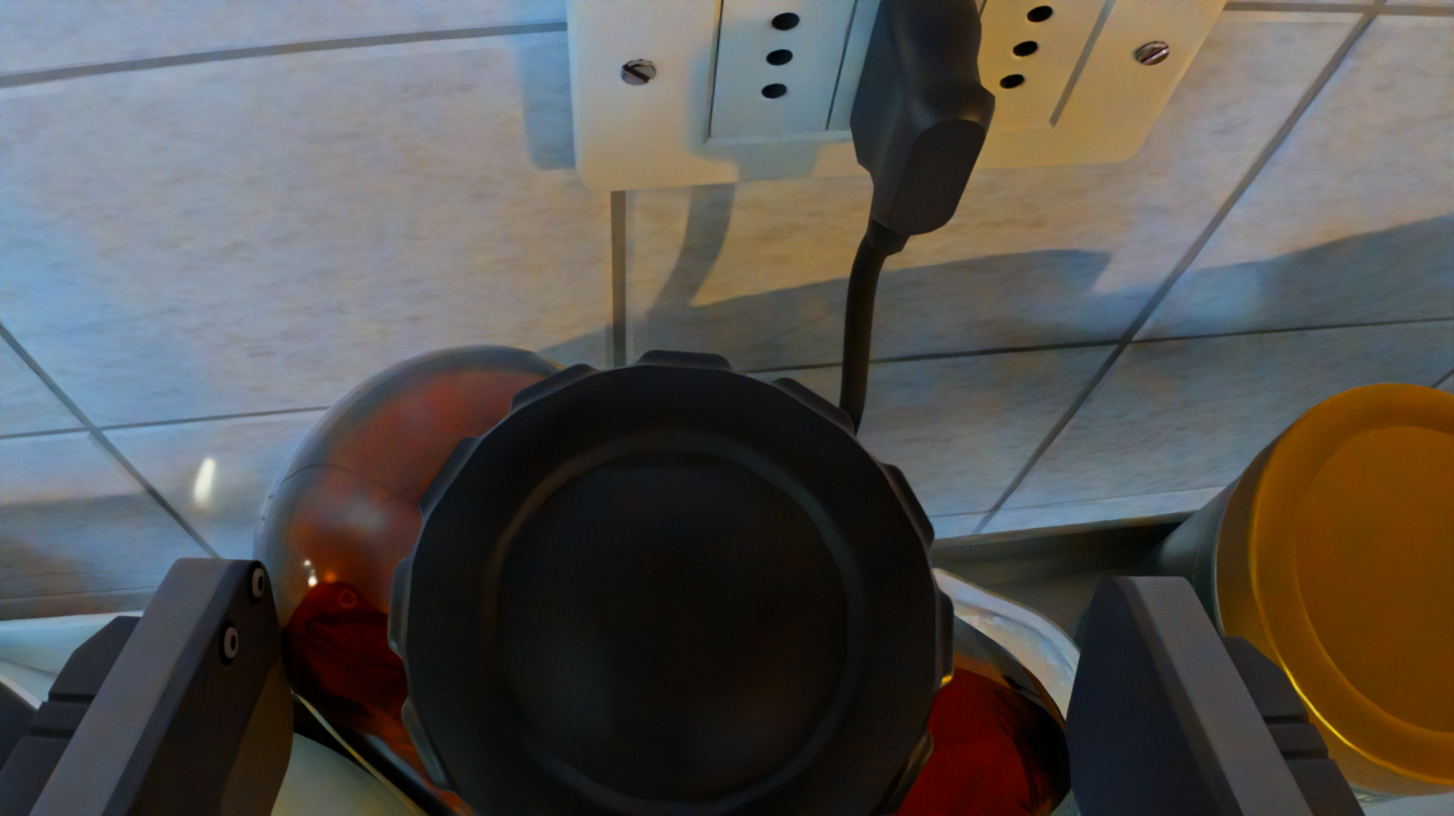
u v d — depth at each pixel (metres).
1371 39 0.245
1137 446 0.460
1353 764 0.254
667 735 0.068
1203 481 0.512
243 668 0.101
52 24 0.196
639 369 0.074
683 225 0.284
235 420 0.348
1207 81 0.254
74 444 0.347
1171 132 0.270
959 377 0.382
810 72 0.224
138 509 0.398
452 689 0.068
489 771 0.067
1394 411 0.278
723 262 0.301
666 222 0.282
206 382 0.322
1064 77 0.233
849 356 0.286
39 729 0.089
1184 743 0.088
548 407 0.073
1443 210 0.316
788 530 0.072
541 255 0.288
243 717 0.101
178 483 0.382
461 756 0.067
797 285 0.316
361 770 0.315
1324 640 0.257
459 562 0.070
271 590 0.108
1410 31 0.243
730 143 0.240
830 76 0.226
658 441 0.073
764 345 0.345
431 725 0.068
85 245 0.256
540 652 0.069
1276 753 0.086
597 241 0.286
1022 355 0.375
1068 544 0.390
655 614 0.068
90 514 0.396
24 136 0.220
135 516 0.403
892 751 0.069
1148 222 0.307
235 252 0.268
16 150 0.223
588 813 0.067
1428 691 0.254
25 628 0.344
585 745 0.068
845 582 0.071
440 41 0.218
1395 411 0.278
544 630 0.069
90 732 0.084
